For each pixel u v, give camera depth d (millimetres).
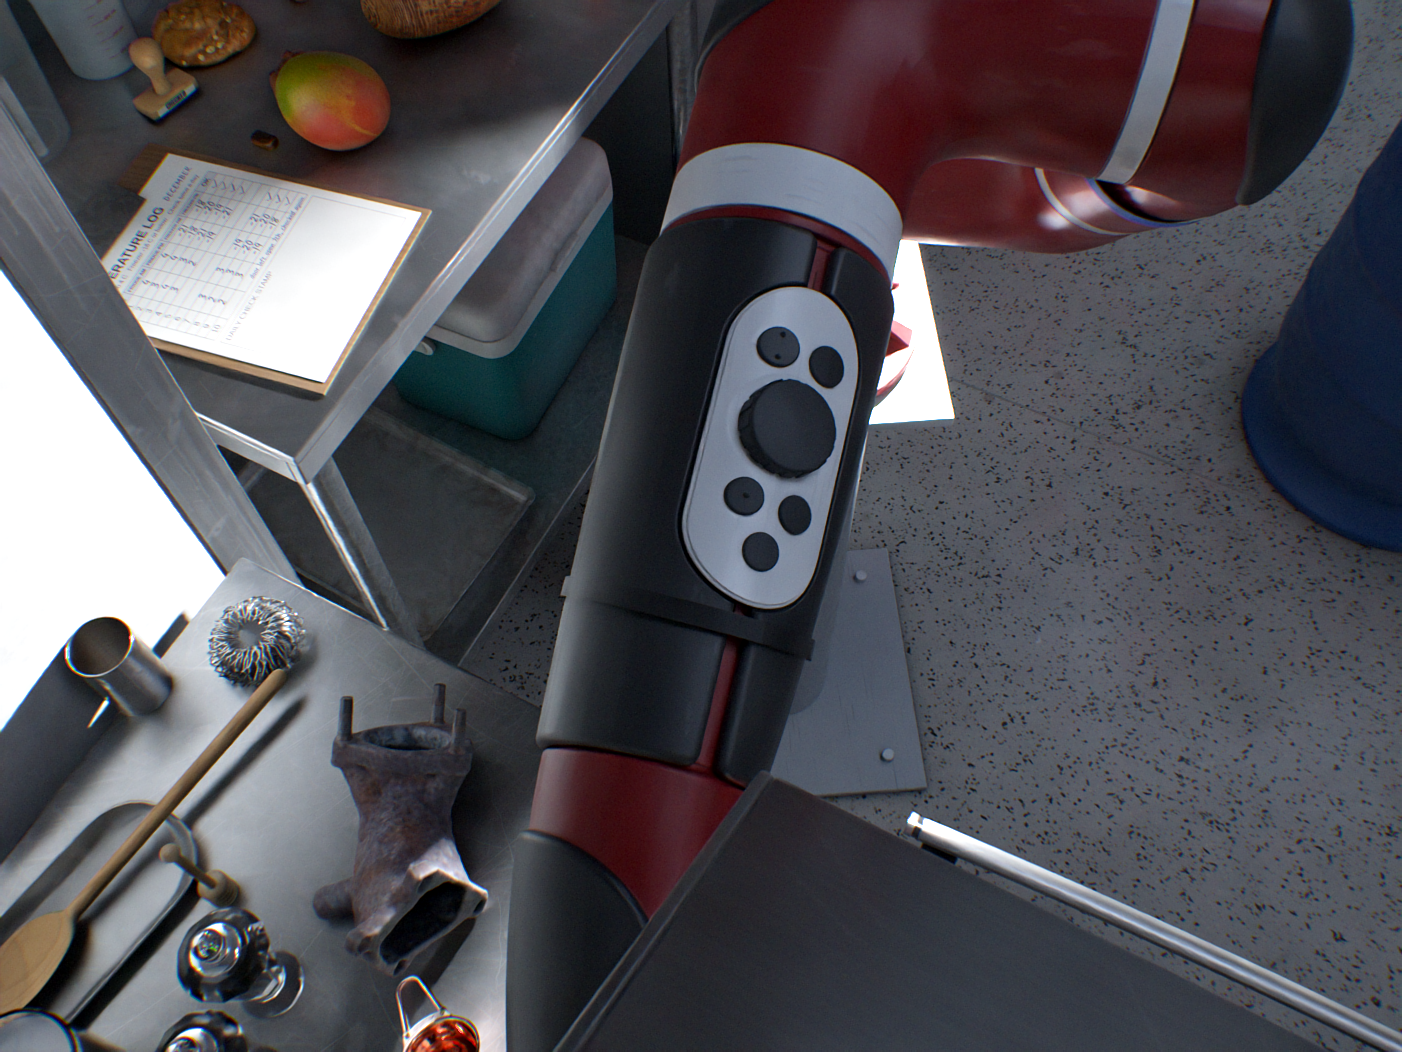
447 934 882
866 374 434
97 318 821
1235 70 450
